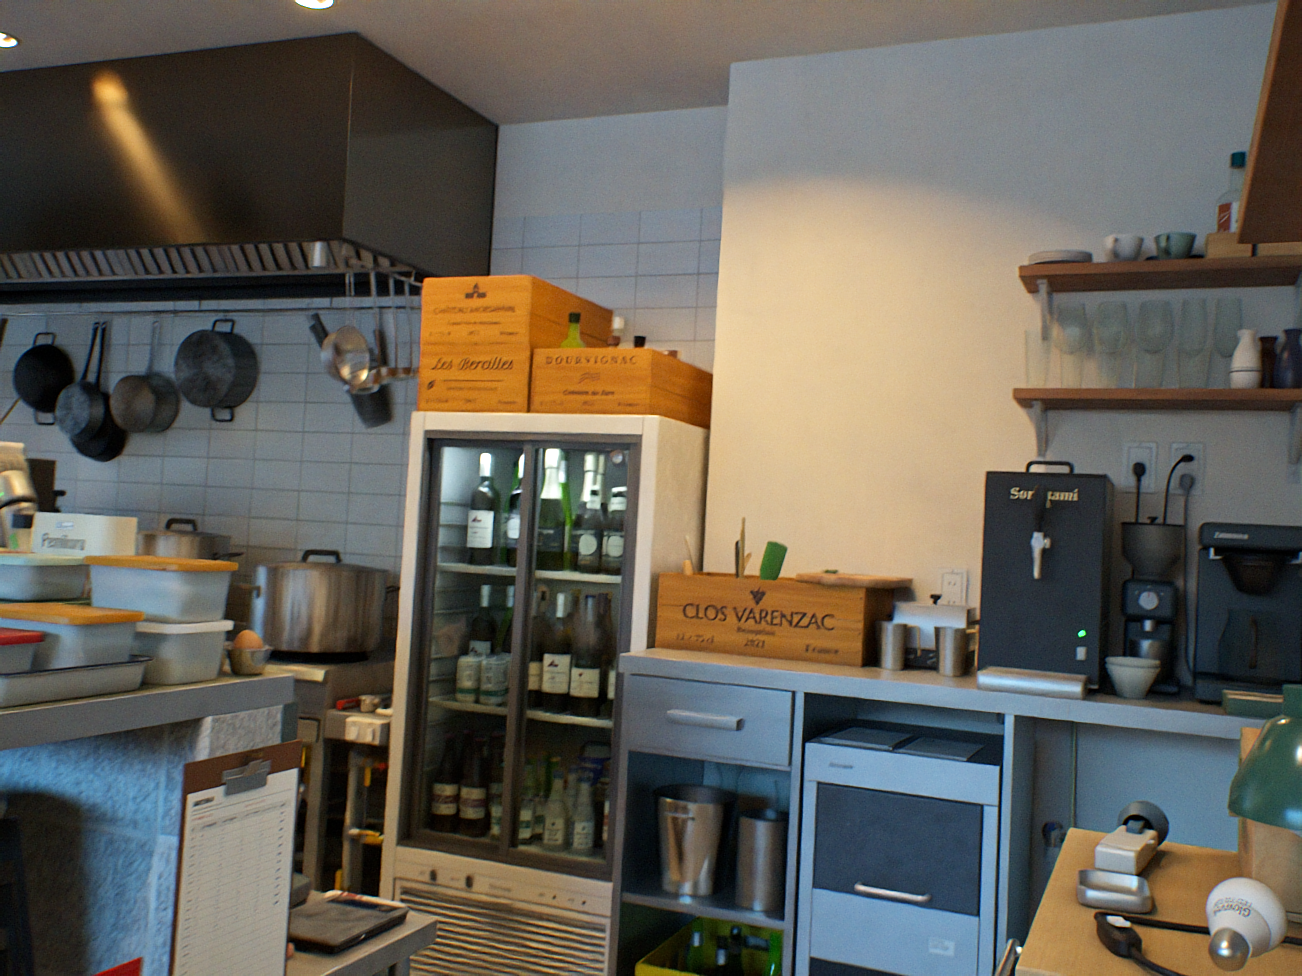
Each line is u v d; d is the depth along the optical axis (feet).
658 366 10.179
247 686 5.464
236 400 14.044
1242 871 4.113
